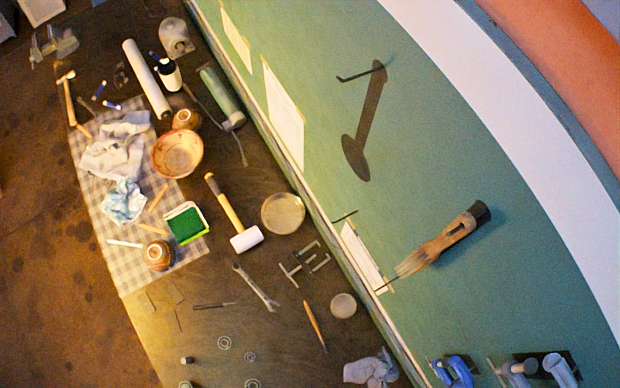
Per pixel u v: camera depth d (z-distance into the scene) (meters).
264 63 1.011
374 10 0.452
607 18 0.184
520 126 0.330
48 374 1.917
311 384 1.231
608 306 0.300
